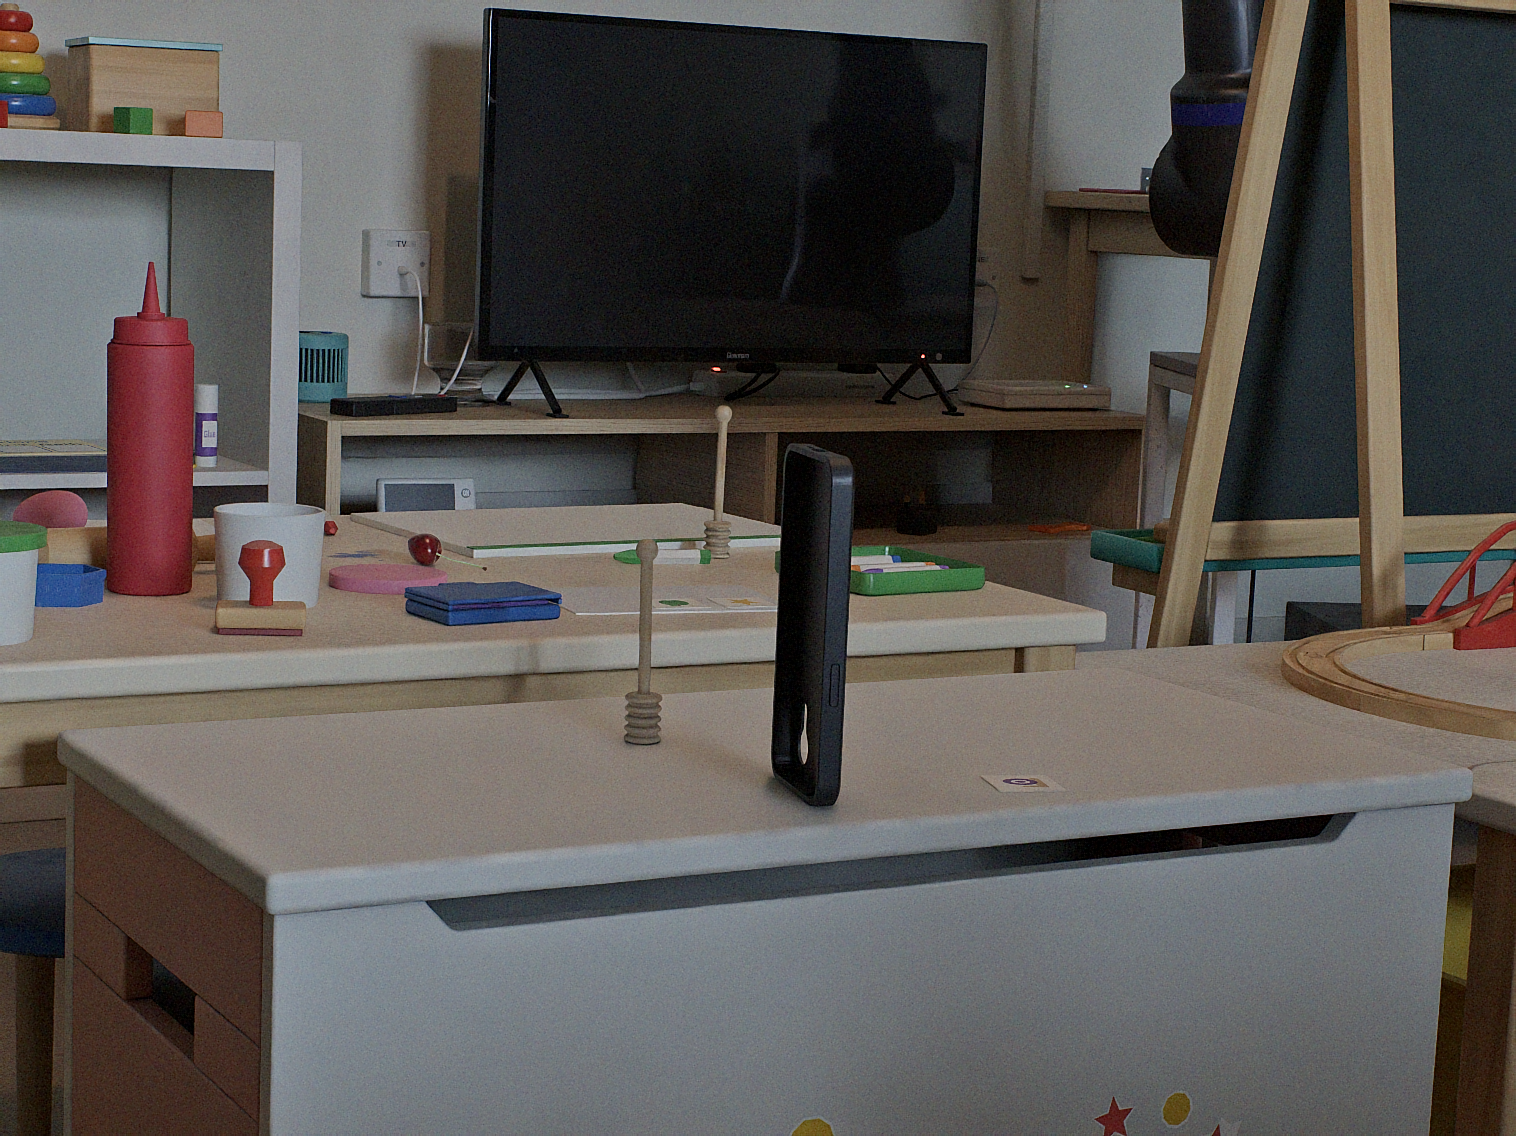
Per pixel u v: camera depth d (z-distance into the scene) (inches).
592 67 138.38
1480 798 65.05
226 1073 50.87
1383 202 91.35
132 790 54.52
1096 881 57.05
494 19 135.54
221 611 64.28
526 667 65.77
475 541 80.33
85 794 58.14
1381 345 91.28
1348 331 98.29
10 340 137.25
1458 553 105.26
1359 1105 61.49
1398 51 95.32
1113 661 80.37
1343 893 60.38
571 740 60.20
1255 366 96.79
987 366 165.43
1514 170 99.57
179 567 69.77
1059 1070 57.27
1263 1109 60.14
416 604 68.18
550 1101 51.57
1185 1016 58.71
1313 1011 60.44
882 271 148.18
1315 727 65.33
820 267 146.31
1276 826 65.96
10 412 137.75
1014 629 72.46
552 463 152.49
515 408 140.72
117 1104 56.85
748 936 53.16
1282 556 99.97
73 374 139.00
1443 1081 73.17
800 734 57.19
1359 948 60.84
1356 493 100.95
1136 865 57.51
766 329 145.26
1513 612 85.89
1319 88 94.22
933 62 147.90
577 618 68.97
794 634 57.24
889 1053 55.14
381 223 145.75
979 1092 56.35
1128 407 170.87
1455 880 84.16
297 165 127.12
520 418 135.35
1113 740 62.76
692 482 148.62
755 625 69.08
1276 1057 60.11
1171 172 137.81
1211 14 134.44
